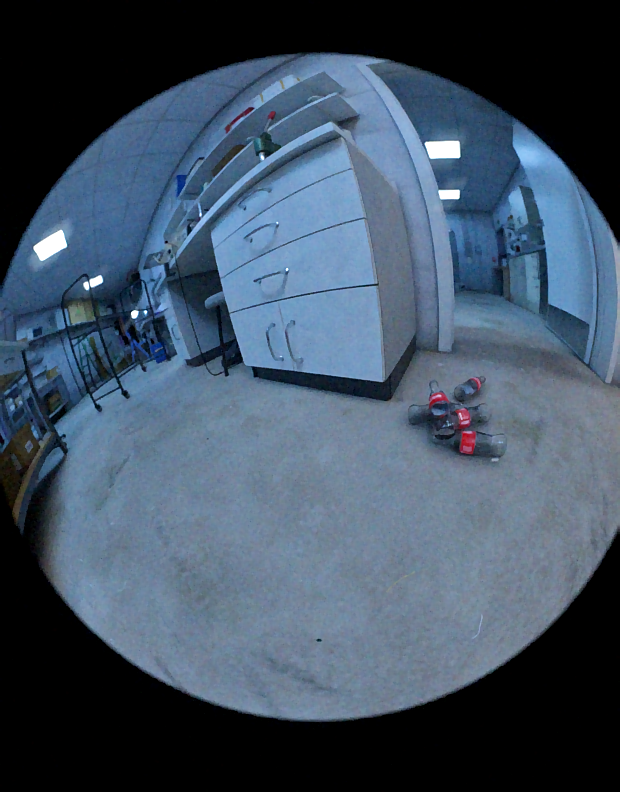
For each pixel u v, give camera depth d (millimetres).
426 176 445
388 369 535
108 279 2936
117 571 143
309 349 611
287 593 191
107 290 3496
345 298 459
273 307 610
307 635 125
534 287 1342
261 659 79
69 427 1027
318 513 322
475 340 917
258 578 215
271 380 906
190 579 195
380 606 153
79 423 1039
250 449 512
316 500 348
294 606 171
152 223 1975
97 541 185
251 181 367
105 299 3991
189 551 249
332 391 712
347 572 215
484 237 3568
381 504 313
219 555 250
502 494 234
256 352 784
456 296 3093
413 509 286
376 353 486
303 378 769
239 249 562
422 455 386
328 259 427
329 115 332
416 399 570
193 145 749
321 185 319
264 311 643
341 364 568
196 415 739
